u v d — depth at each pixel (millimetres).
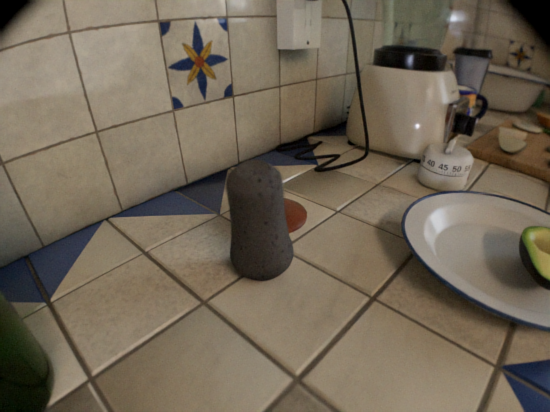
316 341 233
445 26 420
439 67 451
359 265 301
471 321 242
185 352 229
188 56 372
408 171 475
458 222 349
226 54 409
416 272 291
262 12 417
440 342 228
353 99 526
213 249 329
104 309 264
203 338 238
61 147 313
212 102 429
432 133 462
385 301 264
